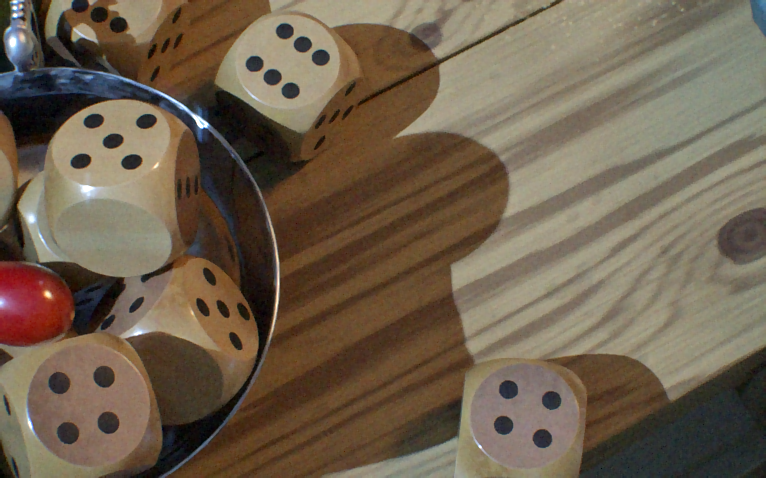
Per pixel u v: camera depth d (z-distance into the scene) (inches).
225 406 24.27
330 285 26.73
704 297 26.72
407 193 27.22
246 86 26.03
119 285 23.71
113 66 26.44
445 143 27.49
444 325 26.54
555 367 24.79
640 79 27.88
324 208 27.13
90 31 26.31
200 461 25.83
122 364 21.57
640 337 26.51
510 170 27.36
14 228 25.62
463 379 26.27
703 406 55.23
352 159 27.39
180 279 22.89
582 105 27.72
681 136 27.57
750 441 54.88
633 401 26.19
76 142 22.44
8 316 22.62
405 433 26.00
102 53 26.33
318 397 26.17
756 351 26.49
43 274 22.82
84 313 25.22
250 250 25.03
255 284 24.90
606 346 26.46
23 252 24.92
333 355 26.38
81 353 21.44
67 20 26.37
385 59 27.96
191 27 28.11
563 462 24.32
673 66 27.96
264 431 25.99
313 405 26.13
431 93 27.76
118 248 22.59
